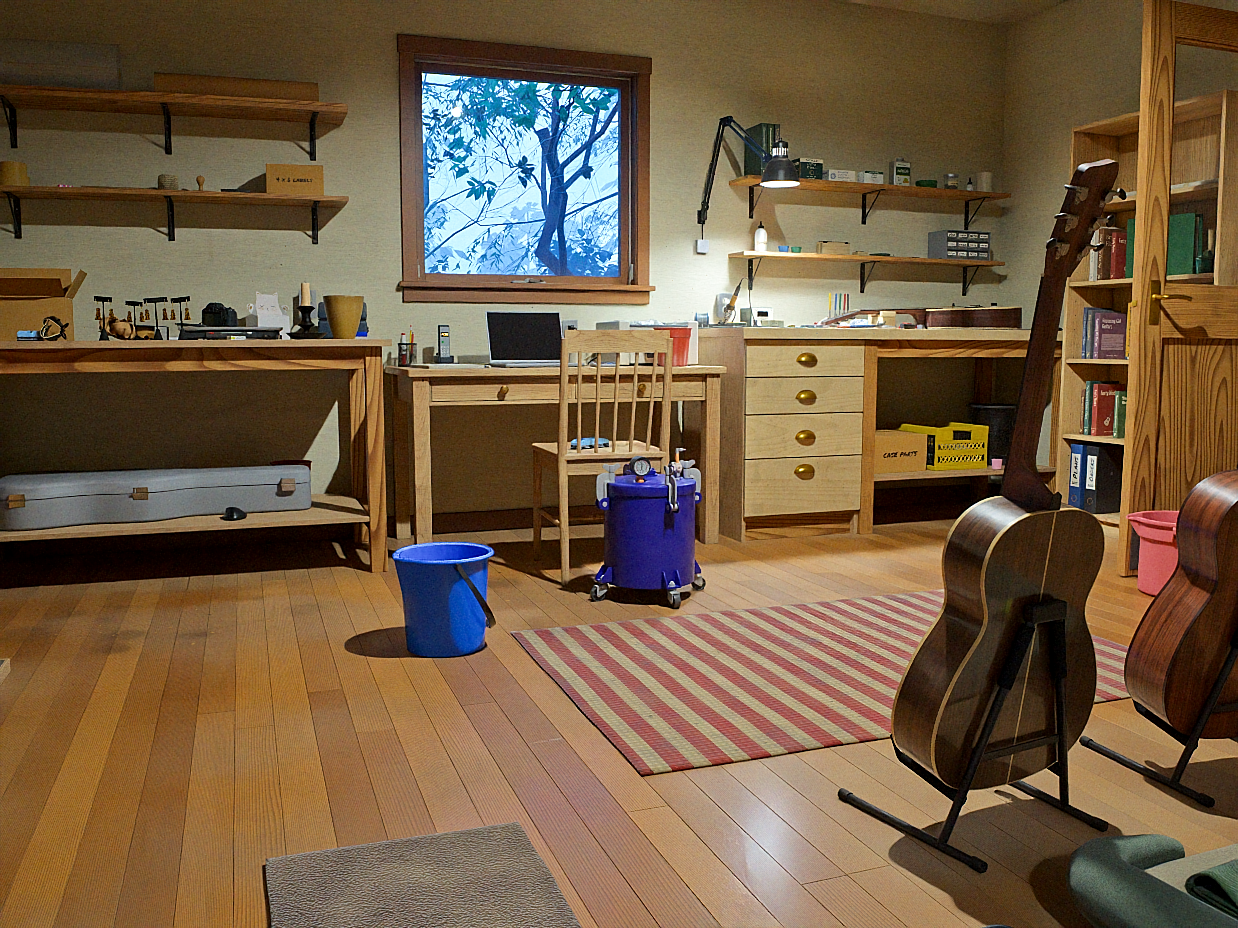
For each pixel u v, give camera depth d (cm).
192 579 364.2
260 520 365.6
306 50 413.8
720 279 487.7
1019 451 165.0
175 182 391.0
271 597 338.5
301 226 421.3
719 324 473.9
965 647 162.2
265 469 383.8
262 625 304.4
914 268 523.6
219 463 421.2
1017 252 528.3
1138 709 200.6
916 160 516.8
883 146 509.4
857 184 484.3
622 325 430.4
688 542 331.7
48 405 396.8
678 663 266.8
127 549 411.7
